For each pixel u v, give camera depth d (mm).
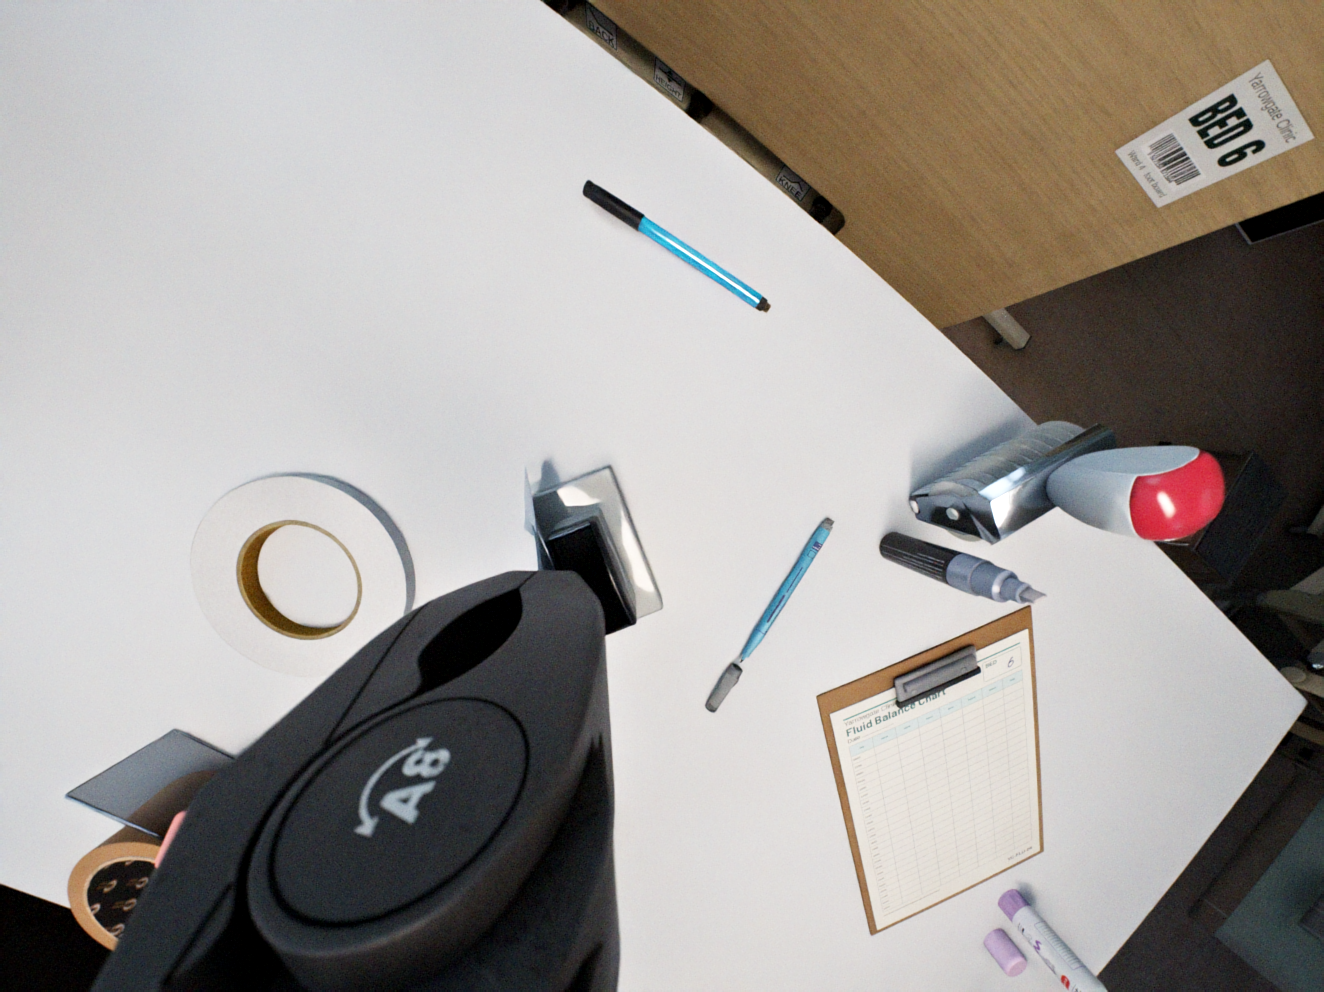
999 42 260
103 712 233
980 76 283
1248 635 1503
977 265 433
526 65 211
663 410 255
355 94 202
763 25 337
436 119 210
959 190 371
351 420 229
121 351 204
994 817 357
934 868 356
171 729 241
